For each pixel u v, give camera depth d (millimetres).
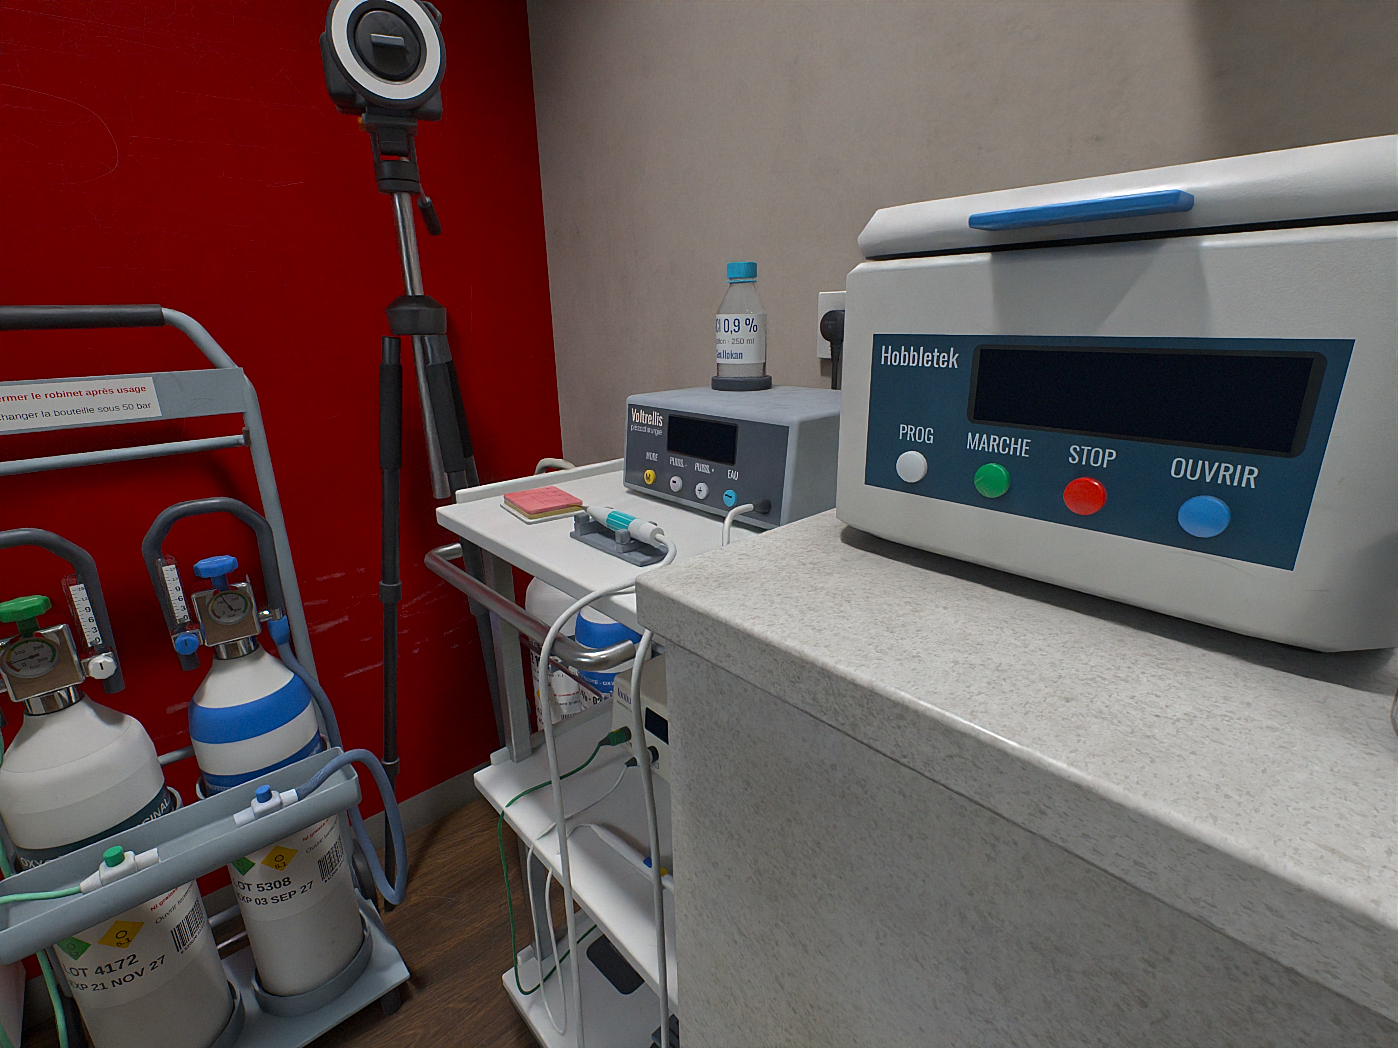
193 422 985
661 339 1103
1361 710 236
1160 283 261
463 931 1145
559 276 1288
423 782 1364
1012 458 319
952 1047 296
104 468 928
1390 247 215
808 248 851
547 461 1286
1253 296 242
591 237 1186
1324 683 253
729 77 886
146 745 803
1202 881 187
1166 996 221
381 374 927
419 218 1135
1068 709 240
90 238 871
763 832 365
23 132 813
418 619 1283
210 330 975
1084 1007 244
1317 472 239
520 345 1307
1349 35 474
